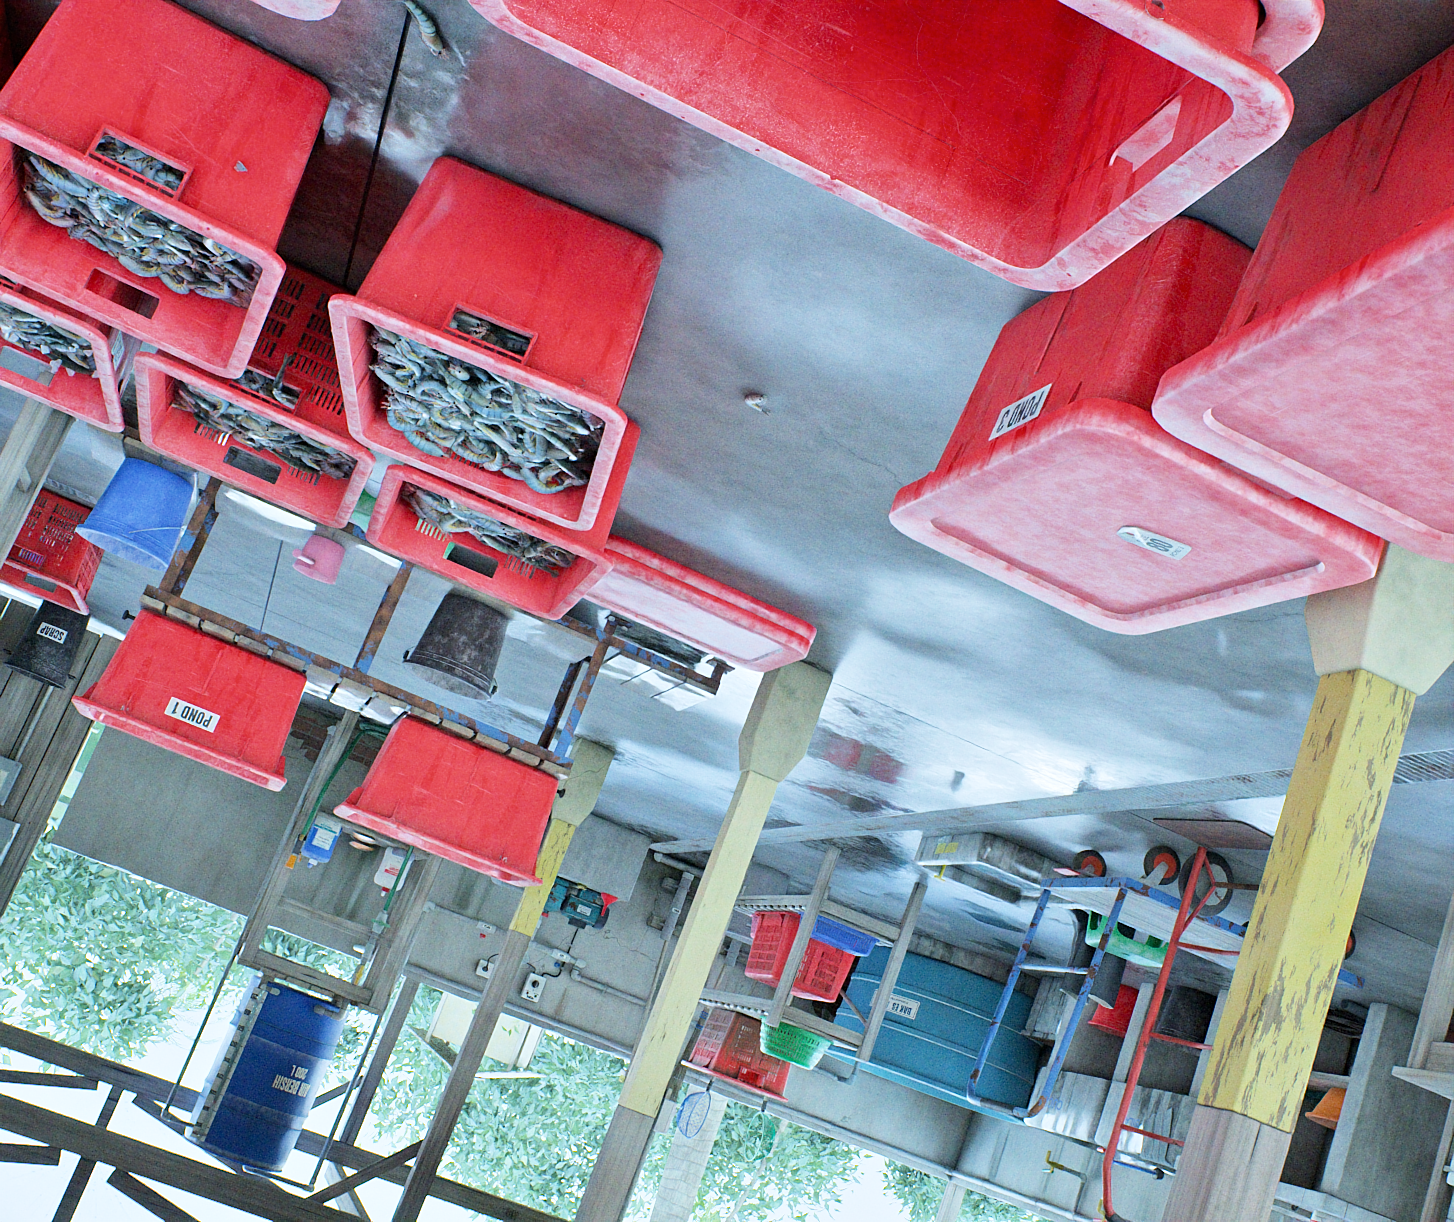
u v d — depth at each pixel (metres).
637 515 4.241
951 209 1.639
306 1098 9.244
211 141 2.592
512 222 2.748
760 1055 8.492
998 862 6.389
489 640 5.295
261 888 9.253
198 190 2.572
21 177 2.930
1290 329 1.691
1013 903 7.040
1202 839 5.302
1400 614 2.311
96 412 3.891
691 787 7.839
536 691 6.953
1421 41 1.766
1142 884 5.489
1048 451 2.156
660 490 3.996
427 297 2.690
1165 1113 7.805
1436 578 2.331
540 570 4.127
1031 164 1.664
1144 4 1.253
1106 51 1.665
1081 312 2.332
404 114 2.698
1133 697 4.208
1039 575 2.610
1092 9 1.257
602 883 9.943
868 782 6.317
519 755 5.159
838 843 7.860
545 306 2.723
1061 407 2.221
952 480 2.374
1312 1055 2.219
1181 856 5.649
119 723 5.244
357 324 2.786
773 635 4.559
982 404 2.523
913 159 1.634
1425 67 1.771
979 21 1.662
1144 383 2.113
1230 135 1.338
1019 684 4.448
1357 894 2.270
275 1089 9.104
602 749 7.636
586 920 10.057
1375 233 1.687
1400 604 2.309
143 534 5.044
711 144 2.455
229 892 9.833
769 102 1.603
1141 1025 8.422
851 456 3.381
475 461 3.258
